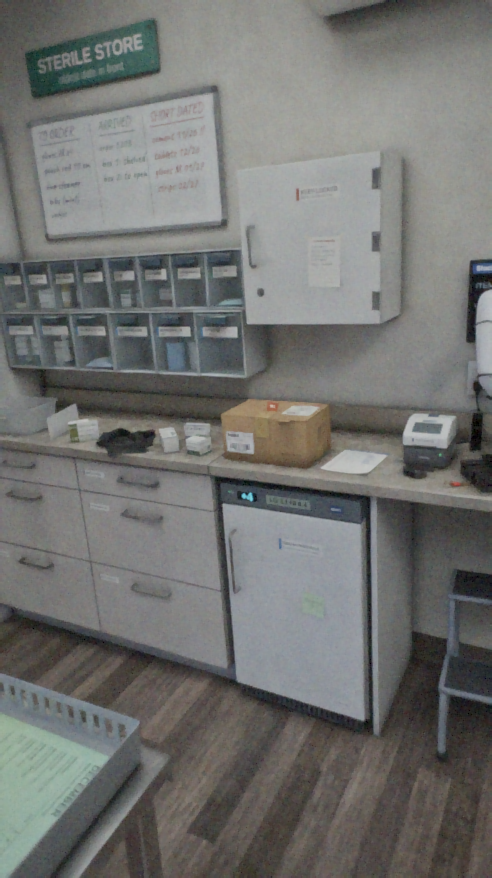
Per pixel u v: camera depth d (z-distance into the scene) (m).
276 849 1.731
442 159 1.912
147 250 2.500
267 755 2.037
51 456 2.404
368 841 1.736
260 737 2.111
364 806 1.839
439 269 2.005
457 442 2.059
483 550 2.208
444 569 2.299
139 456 2.174
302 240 1.933
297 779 1.941
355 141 2.013
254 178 1.948
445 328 2.049
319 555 1.951
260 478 1.960
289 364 2.351
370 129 1.983
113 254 2.584
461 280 1.984
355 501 1.839
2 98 2.617
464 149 1.877
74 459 2.351
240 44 2.097
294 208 1.915
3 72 2.577
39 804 0.834
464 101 1.843
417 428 1.884
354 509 1.846
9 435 2.534
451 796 1.854
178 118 2.264
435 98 1.875
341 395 2.289
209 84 2.185
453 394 2.098
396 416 2.193
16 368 2.832
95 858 0.770
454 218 1.943
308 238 1.921
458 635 2.256
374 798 1.862
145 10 2.218
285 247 1.965
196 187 2.309
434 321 2.059
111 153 2.437
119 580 2.427
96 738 0.929
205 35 2.144
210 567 2.187
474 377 2.040
